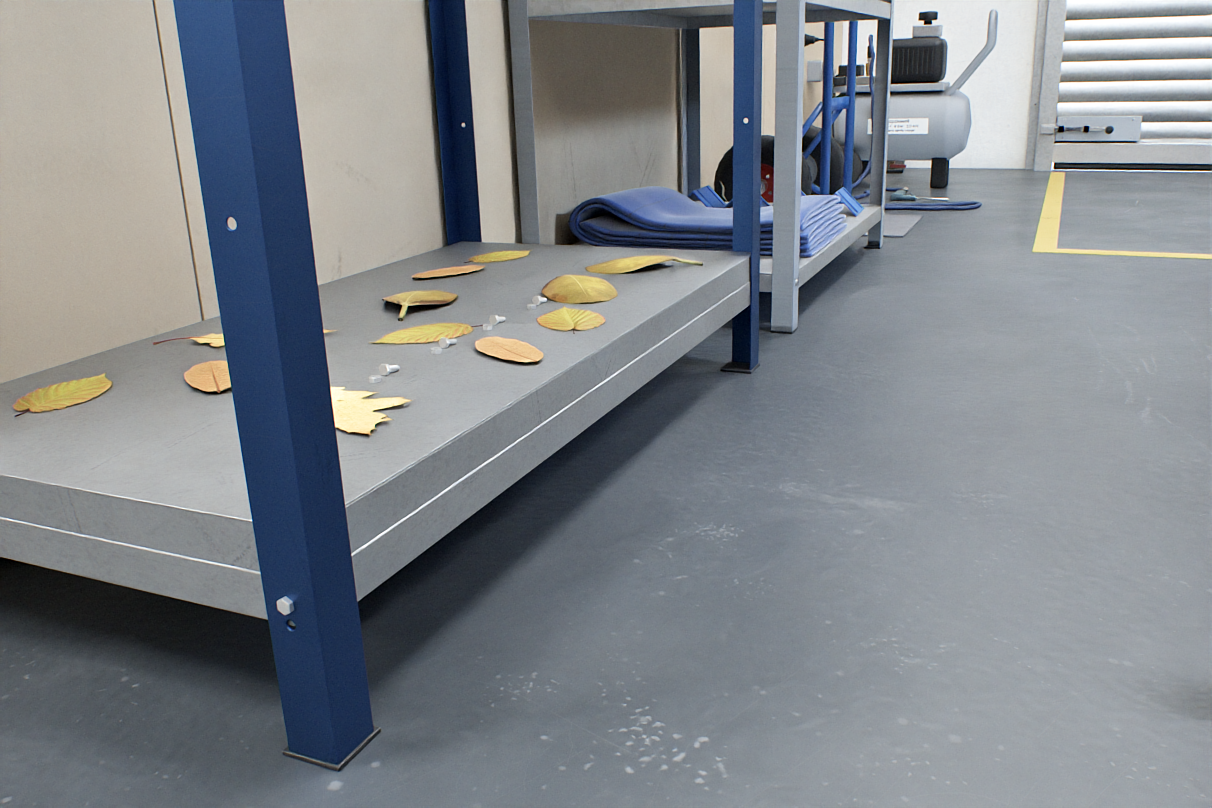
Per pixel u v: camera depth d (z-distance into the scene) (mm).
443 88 1574
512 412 840
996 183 3637
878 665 756
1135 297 1865
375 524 680
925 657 764
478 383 892
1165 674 730
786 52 1561
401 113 1502
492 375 914
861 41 4201
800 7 1538
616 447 1216
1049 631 791
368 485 676
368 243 1462
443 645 806
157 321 1129
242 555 642
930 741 669
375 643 812
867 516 1006
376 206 1470
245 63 527
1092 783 623
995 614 819
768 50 3232
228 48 524
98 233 1047
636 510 1040
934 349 1576
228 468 716
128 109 1065
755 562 921
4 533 740
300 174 574
